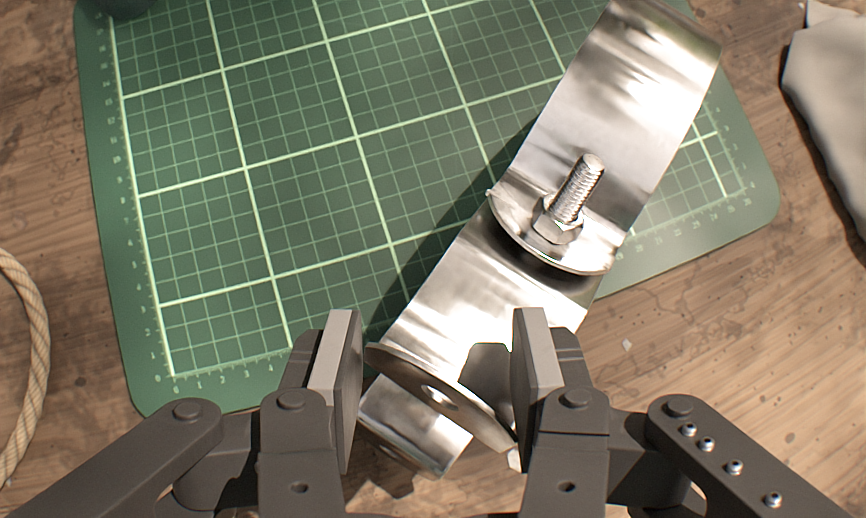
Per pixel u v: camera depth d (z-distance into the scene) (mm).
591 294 182
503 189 202
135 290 295
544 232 186
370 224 304
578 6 349
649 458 108
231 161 321
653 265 287
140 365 279
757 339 269
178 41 351
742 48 337
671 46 210
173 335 285
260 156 321
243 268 298
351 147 321
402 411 238
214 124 330
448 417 156
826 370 258
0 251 300
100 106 337
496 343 174
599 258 188
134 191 316
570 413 115
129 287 296
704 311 278
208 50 348
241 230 306
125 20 359
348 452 140
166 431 115
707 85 202
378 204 308
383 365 156
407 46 343
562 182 205
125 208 313
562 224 183
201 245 303
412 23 349
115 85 342
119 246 304
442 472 228
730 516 86
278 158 321
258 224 307
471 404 137
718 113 318
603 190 200
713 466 94
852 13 333
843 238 286
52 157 329
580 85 206
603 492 87
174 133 329
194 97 337
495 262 184
